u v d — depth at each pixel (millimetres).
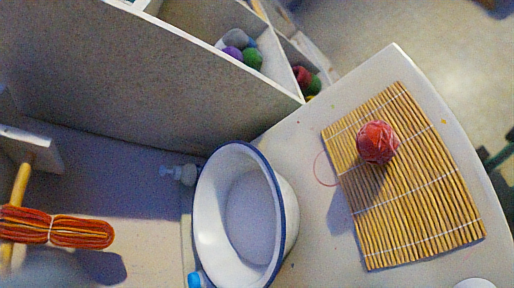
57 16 139
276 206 213
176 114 366
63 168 269
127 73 252
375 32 1086
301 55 752
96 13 159
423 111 179
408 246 154
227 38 515
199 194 386
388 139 169
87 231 198
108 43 199
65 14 142
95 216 296
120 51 216
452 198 133
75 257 229
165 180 457
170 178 470
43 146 182
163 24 209
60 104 258
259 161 255
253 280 236
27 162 174
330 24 1427
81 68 215
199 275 311
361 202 215
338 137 265
